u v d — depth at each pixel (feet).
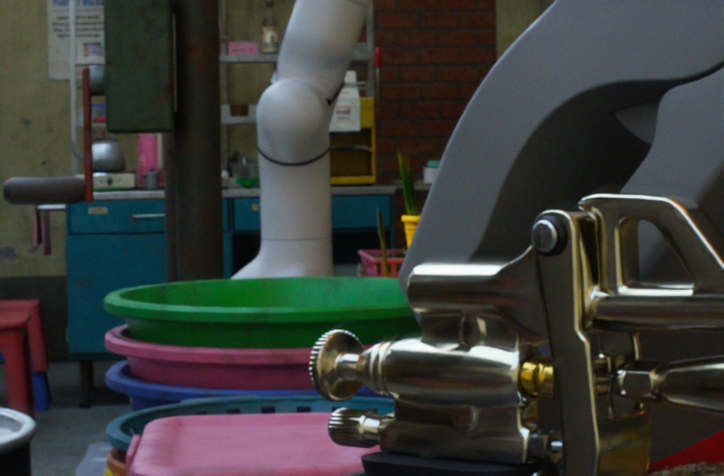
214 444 2.634
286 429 2.765
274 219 8.753
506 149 1.284
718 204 1.166
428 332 1.155
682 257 1.003
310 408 3.990
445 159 1.335
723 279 0.983
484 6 27.737
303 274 8.706
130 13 5.623
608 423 1.043
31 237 27.181
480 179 1.299
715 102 1.166
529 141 1.273
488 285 1.104
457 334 1.136
